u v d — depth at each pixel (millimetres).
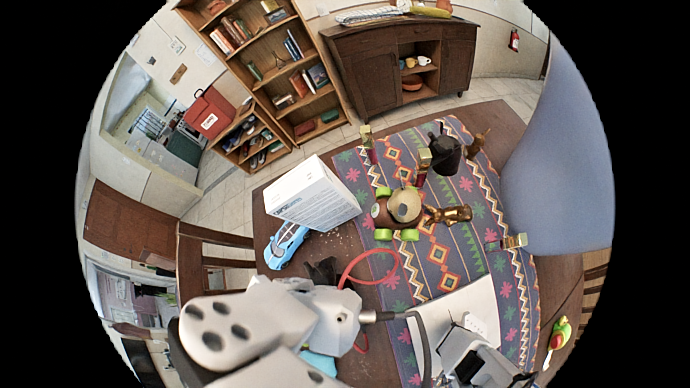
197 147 2380
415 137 322
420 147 311
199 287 241
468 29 447
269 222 367
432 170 289
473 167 261
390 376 183
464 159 273
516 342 111
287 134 1286
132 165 761
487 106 290
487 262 204
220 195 1728
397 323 220
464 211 222
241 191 1585
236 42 508
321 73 1003
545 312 99
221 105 864
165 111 1763
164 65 344
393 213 218
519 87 940
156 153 1329
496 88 1057
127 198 951
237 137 1166
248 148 1402
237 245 392
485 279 185
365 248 280
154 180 1177
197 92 764
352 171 339
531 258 163
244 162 1482
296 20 596
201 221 1741
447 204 260
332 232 312
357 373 201
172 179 1408
